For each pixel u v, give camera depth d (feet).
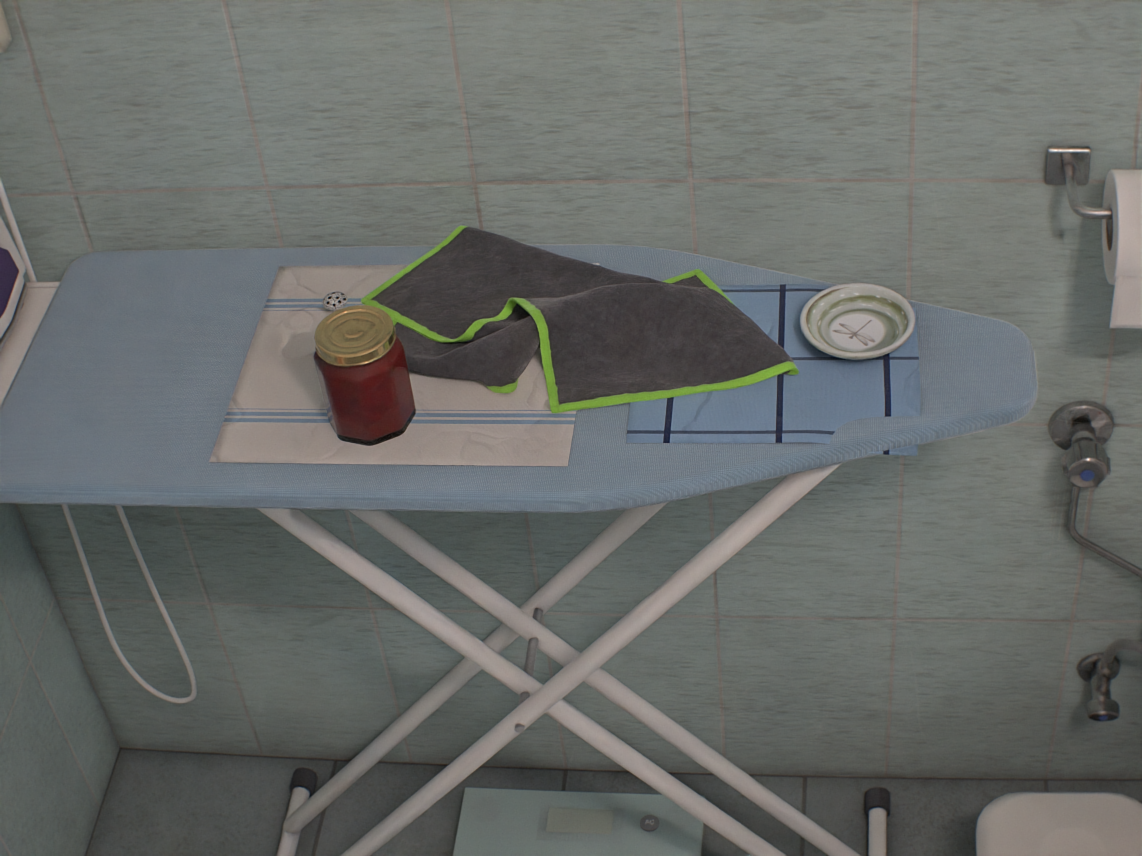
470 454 4.902
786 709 7.148
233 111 5.498
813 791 7.371
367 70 5.344
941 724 7.109
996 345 5.015
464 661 6.502
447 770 6.127
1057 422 5.925
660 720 6.379
